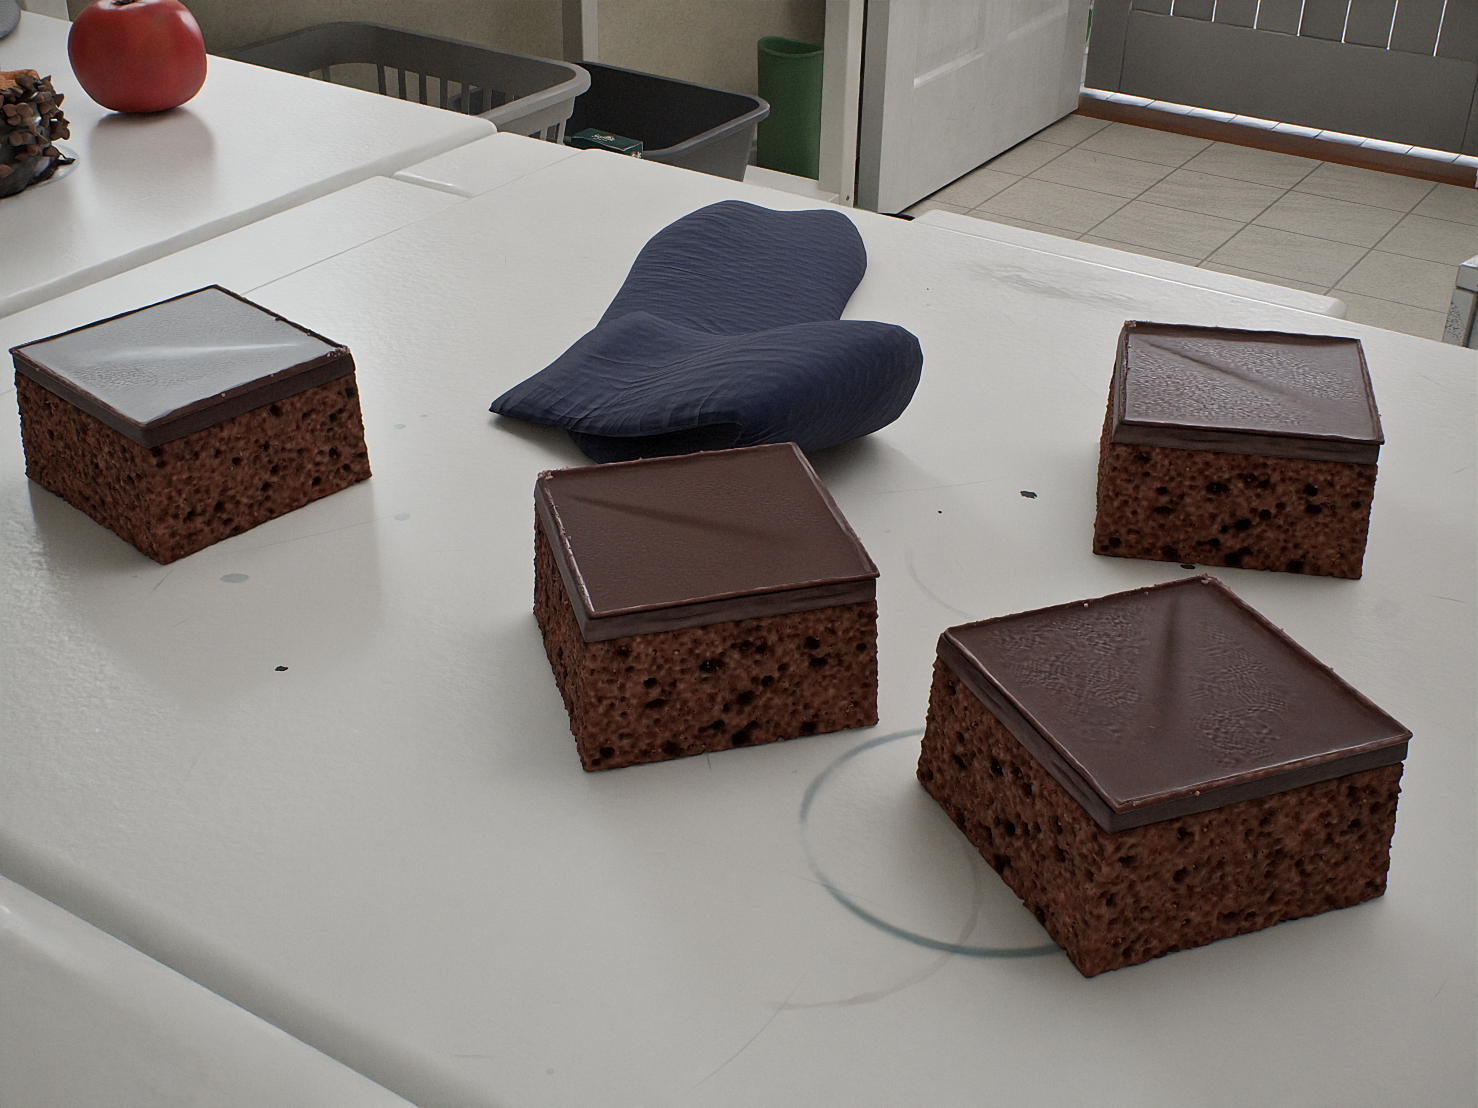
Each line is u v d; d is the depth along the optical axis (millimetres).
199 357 533
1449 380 633
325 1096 158
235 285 744
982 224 767
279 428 528
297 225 803
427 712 455
